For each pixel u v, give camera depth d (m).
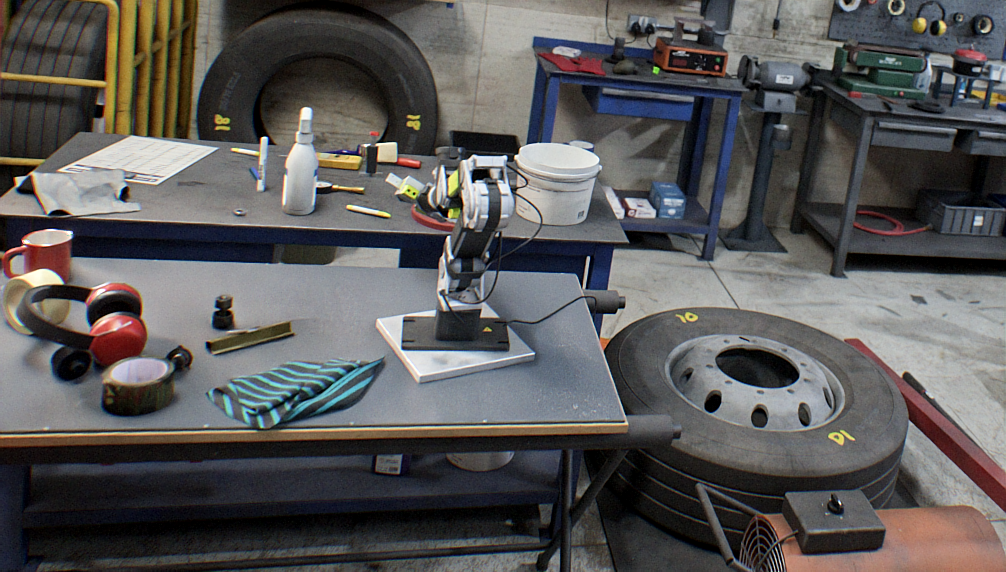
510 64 4.784
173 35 3.932
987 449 3.476
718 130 5.208
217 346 1.763
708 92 4.573
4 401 1.526
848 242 4.829
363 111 4.623
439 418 1.682
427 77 4.379
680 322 3.345
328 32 4.183
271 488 2.399
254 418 1.589
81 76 3.374
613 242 2.430
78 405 1.548
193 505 2.295
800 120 5.344
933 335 4.369
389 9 4.550
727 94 4.605
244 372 1.718
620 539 2.656
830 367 3.252
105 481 2.323
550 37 4.813
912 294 4.810
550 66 4.373
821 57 5.292
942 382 3.931
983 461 3.046
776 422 2.858
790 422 2.873
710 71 4.754
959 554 2.189
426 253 2.383
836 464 2.673
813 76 4.992
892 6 5.322
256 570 2.338
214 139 4.147
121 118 3.373
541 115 4.892
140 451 1.541
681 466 2.647
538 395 1.809
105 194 2.141
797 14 5.187
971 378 4.011
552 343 2.013
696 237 5.075
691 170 5.123
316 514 2.392
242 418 1.584
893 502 3.044
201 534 2.422
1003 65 5.660
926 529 2.221
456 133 4.720
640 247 4.804
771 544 2.126
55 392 1.570
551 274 2.349
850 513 2.150
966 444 3.130
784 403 2.895
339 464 2.533
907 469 3.260
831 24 5.235
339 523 2.544
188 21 4.190
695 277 4.553
